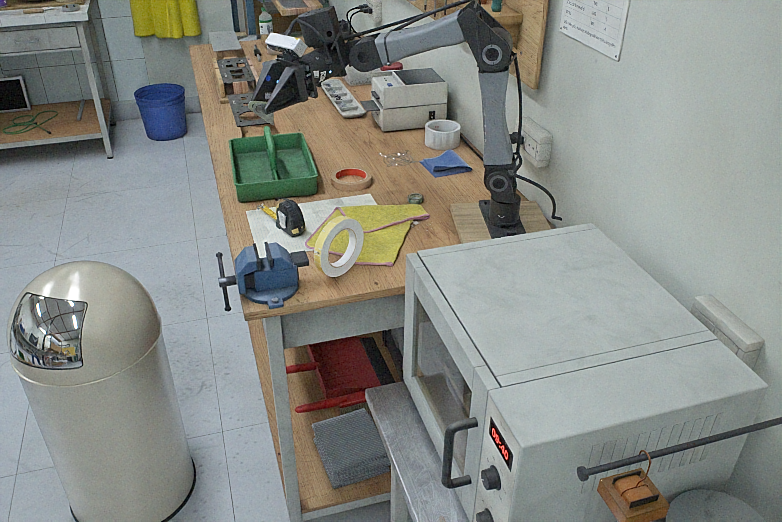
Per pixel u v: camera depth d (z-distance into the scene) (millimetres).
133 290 1602
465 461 1012
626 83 1198
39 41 3392
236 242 1457
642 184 1201
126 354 1550
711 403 864
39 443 2091
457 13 1264
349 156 1821
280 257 1255
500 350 940
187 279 2830
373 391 1297
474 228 1478
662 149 1134
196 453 2063
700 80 1024
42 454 2055
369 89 2260
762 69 909
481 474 903
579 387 879
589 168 1356
